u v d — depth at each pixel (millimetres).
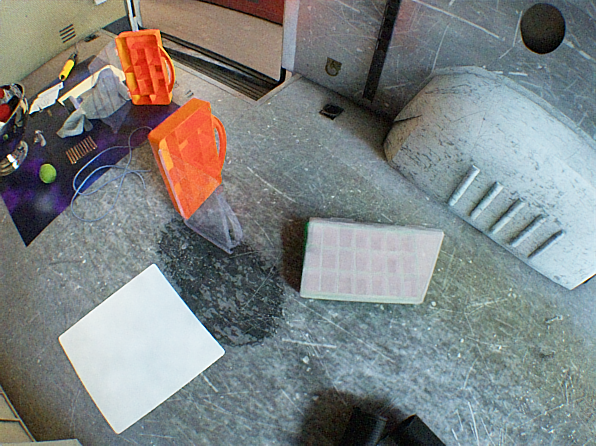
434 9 757
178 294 747
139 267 771
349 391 657
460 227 922
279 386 653
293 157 1009
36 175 891
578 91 625
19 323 625
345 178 982
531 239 803
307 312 755
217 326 716
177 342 681
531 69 689
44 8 1081
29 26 1069
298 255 834
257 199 915
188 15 2916
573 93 640
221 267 797
